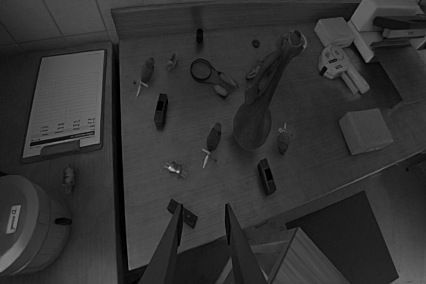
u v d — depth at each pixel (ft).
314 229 4.716
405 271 4.677
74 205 1.477
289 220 4.719
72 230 1.411
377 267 4.594
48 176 1.520
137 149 1.735
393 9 2.563
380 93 2.586
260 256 4.307
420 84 2.513
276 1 2.456
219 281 3.603
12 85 1.759
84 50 2.047
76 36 2.047
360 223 4.967
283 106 2.194
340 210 5.014
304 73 2.458
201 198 1.668
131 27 2.117
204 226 1.587
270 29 2.680
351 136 2.049
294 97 2.273
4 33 1.762
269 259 4.312
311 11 2.735
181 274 3.931
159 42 2.256
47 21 1.828
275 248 2.137
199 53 2.288
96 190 1.548
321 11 2.788
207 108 2.017
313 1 2.622
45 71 1.857
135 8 1.993
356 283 4.375
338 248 4.626
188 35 2.373
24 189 1.105
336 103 2.358
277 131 2.053
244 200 1.722
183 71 2.149
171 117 1.911
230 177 1.780
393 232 5.036
